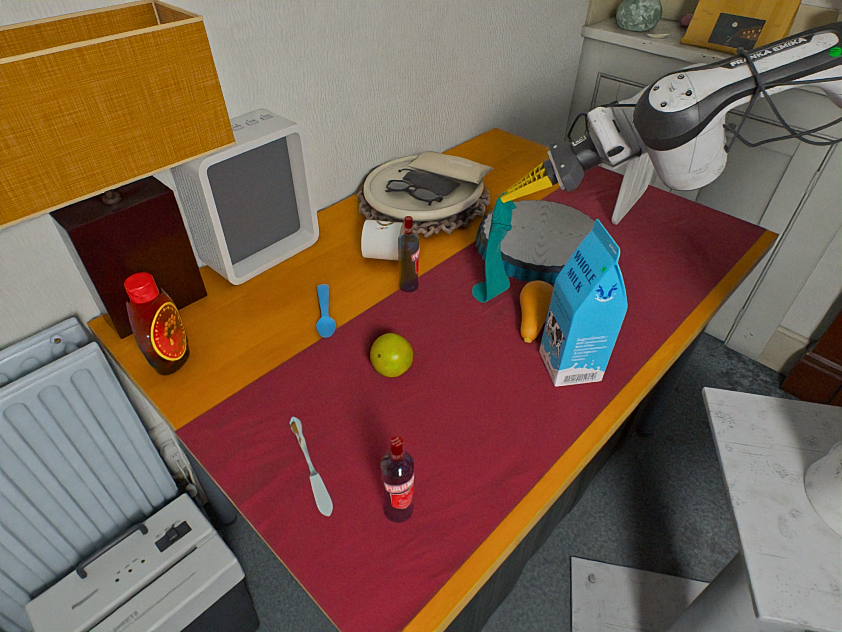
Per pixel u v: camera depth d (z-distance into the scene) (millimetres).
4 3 726
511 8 1469
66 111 693
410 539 691
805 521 682
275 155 1046
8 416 839
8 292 903
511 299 1037
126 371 904
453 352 933
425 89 1381
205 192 918
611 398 860
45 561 1027
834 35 629
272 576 1373
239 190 1022
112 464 1023
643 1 1652
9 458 874
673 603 1316
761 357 1905
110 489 1058
